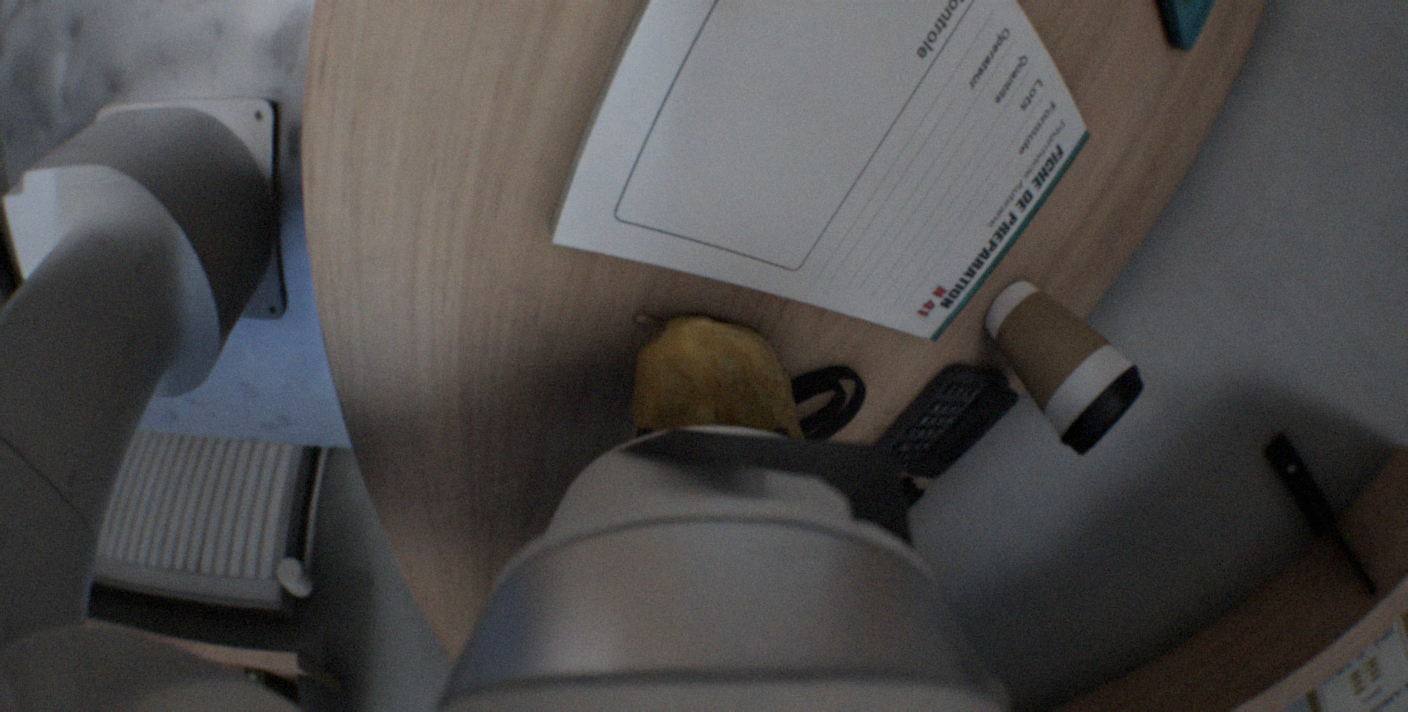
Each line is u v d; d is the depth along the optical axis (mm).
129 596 244
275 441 236
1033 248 230
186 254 85
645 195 121
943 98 125
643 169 115
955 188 159
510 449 194
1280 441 171
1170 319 278
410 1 66
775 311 192
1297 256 155
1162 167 220
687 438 88
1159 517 277
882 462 58
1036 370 222
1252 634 132
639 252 134
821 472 55
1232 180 202
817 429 283
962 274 203
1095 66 138
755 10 90
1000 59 117
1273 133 150
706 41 94
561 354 166
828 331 215
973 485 468
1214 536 223
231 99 96
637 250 134
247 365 189
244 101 101
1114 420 213
